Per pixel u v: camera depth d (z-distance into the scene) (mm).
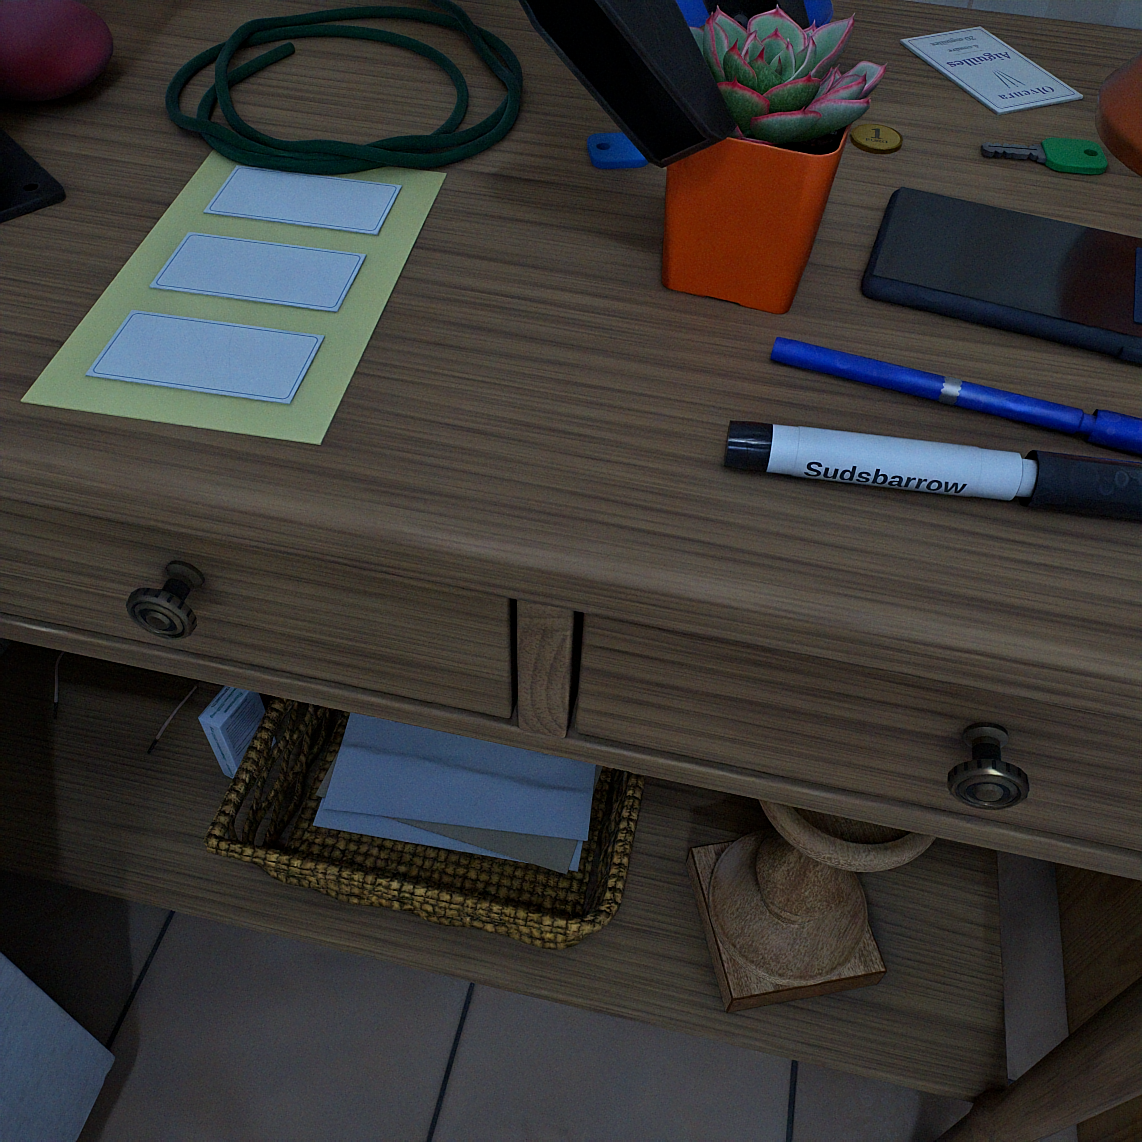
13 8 440
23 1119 716
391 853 836
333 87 476
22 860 830
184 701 894
